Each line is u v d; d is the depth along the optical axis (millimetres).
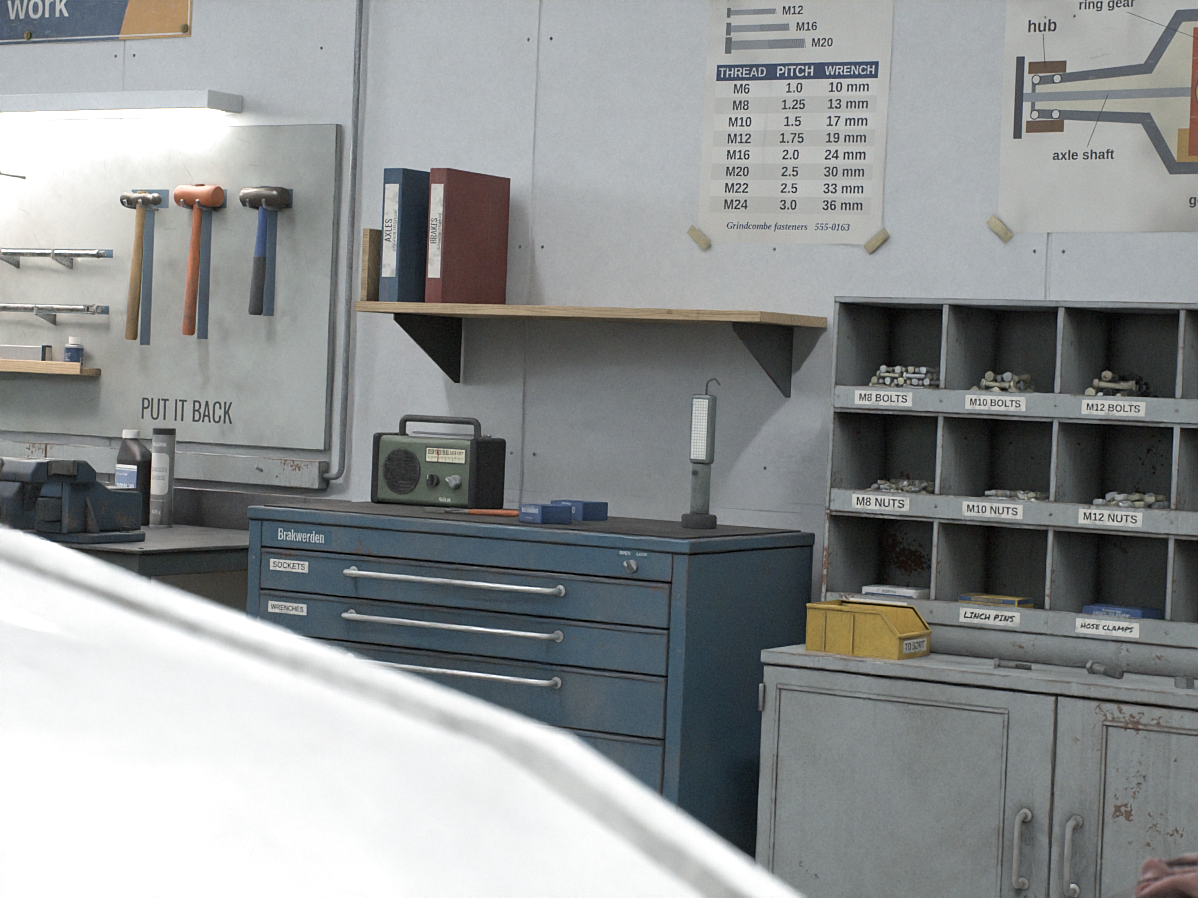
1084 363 4773
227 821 884
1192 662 4545
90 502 5405
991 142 5068
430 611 5073
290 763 960
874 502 4867
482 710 1130
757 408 5344
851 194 5227
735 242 5372
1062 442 4698
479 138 5715
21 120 6449
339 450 5888
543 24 5625
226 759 944
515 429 5664
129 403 6228
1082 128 4966
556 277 5607
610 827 1079
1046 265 5009
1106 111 4941
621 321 5442
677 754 4778
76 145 6319
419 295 5543
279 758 964
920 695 4572
